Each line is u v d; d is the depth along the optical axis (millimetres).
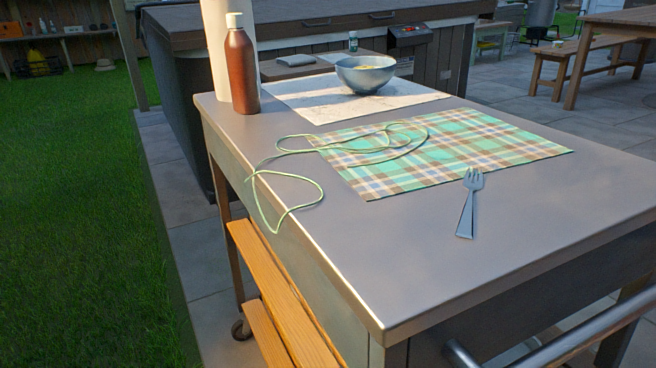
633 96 3692
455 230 489
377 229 498
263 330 1292
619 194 546
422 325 387
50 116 3888
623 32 2953
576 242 465
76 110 4055
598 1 6501
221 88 993
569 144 695
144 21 2799
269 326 1305
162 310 1498
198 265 1844
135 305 1622
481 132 754
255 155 711
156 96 4328
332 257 454
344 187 595
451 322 428
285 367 1170
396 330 370
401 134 762
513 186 577
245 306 1386
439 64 2590
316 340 841
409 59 2469
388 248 464
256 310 1368
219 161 1008
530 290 479
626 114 3302
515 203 537
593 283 552
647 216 518
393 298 395
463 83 2761
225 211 1226
